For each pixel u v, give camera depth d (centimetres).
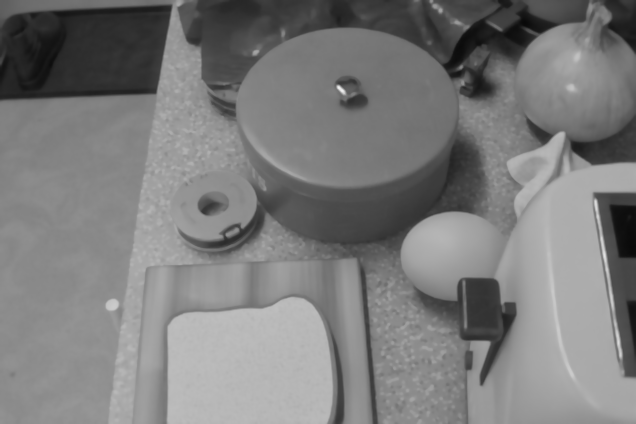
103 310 161.9
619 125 62.4
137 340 56.6
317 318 54.4
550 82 61.8
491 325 38.7
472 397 49.6
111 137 190.6
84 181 182.5
